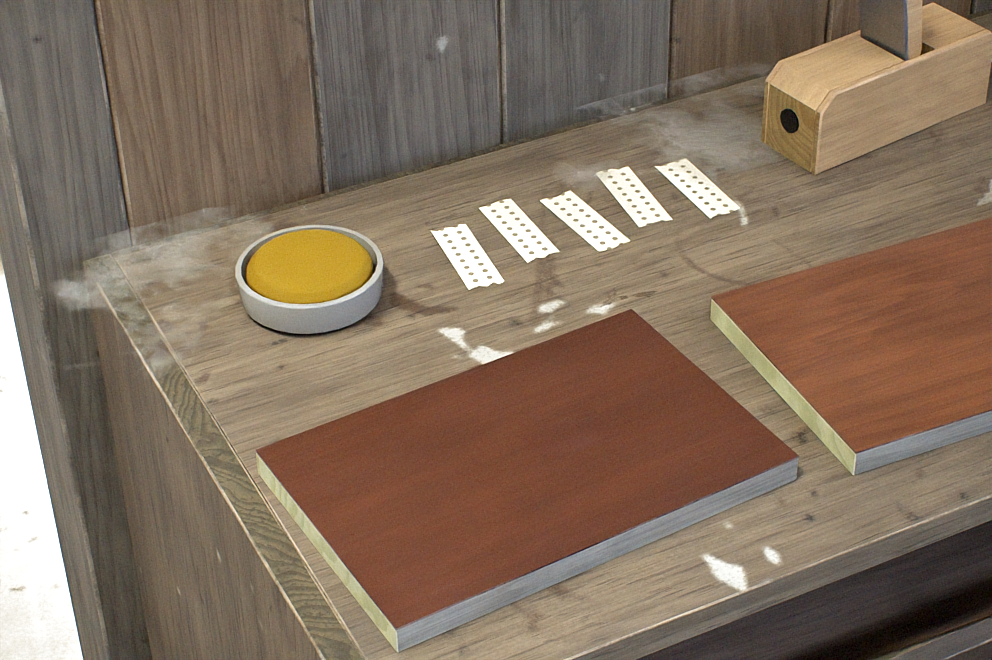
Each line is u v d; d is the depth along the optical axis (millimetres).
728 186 1384
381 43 1368
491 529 1072
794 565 1071
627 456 1120
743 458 1116
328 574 1072
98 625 1548
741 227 1341
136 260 1323
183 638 1387
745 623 1272
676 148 1427
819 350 1197
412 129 1419
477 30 1399
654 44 1480
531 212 1361
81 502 1460
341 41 1352
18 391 3012
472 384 1177
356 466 1117
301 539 1095
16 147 1281
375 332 1252
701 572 1068
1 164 1327
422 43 1383
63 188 1313
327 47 1349
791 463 1117
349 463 1120
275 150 1374
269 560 1082
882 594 1292
